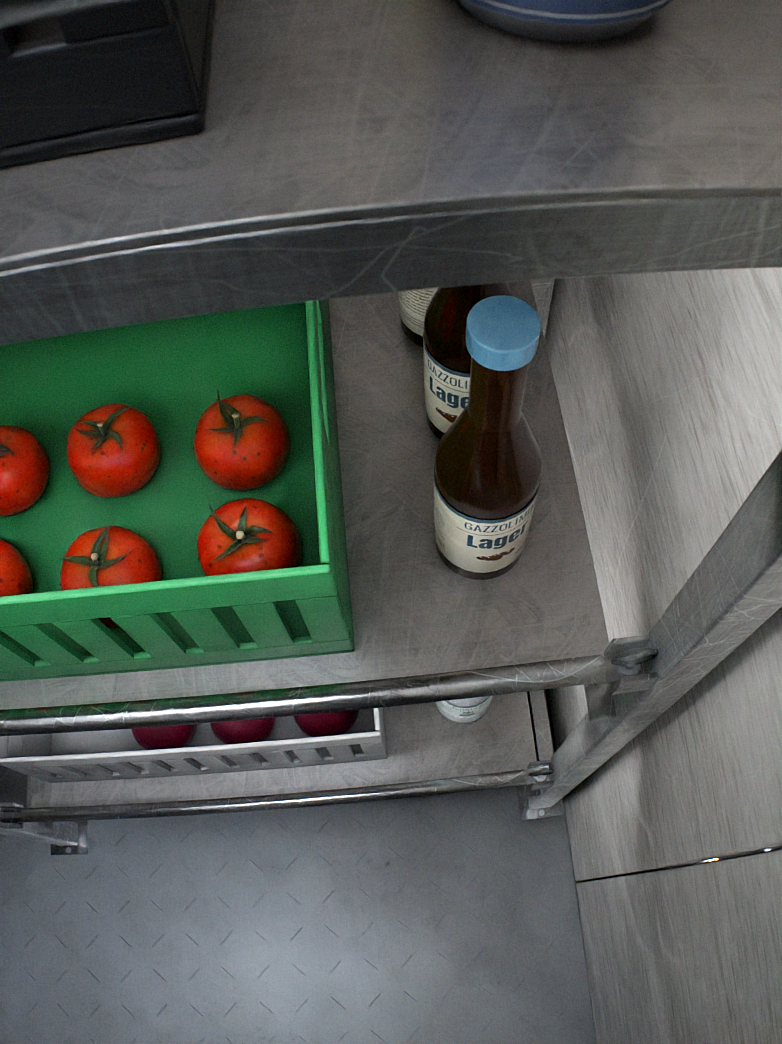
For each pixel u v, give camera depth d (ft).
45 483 1.891
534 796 3.211
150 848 3.388
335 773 3.004
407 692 1.471
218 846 3.387
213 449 1.785
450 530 1.646
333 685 1.488
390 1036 3.041
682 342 1.556
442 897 3.271
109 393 2.053
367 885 3.303
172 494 1.922
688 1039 1.813
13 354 2.126
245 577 1.352
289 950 3.199
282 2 0.653
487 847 3.350
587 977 3.106
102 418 1.824
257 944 3.212
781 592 1.062
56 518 1.909
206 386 2.047
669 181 0.539
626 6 0.560
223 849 3.381
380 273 0.597
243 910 3.272
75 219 0.546
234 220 0.536
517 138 0.561
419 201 0.537
